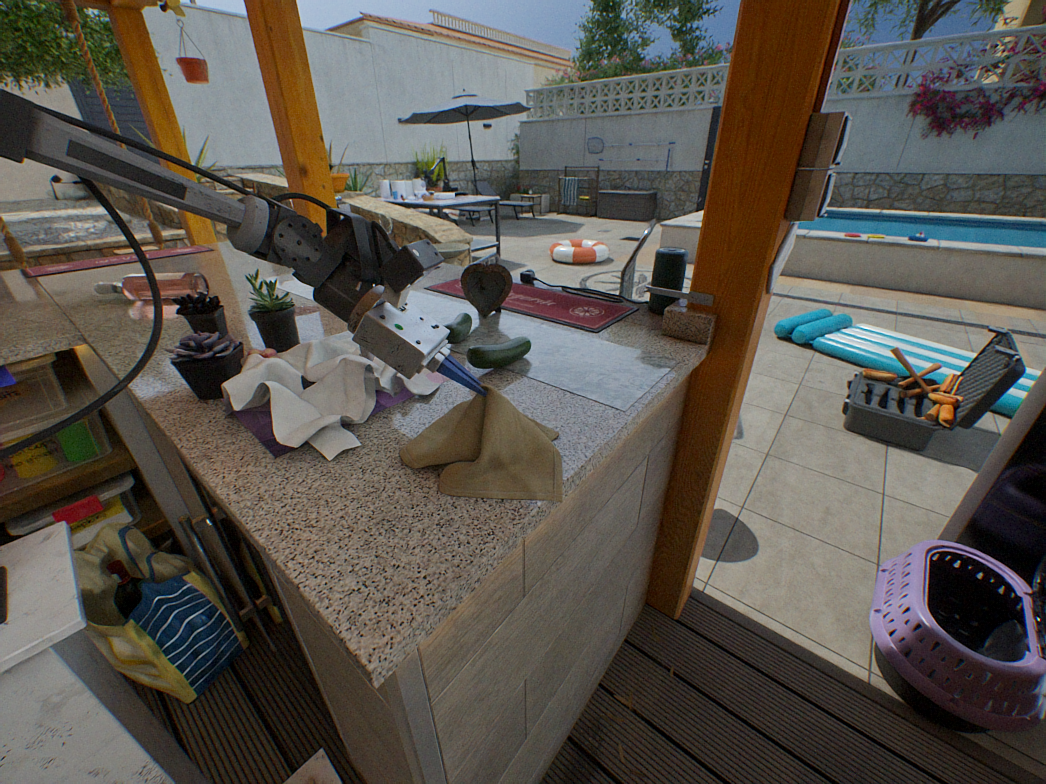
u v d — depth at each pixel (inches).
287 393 23.65
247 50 310.71
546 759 38.05
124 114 270.57
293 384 26.06
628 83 356.76
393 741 21.81
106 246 140.50
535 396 28.19
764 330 137.18
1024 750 39.96
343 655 21.64
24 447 12.95
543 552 24.13
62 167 12.31
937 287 168.17
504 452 20.58
